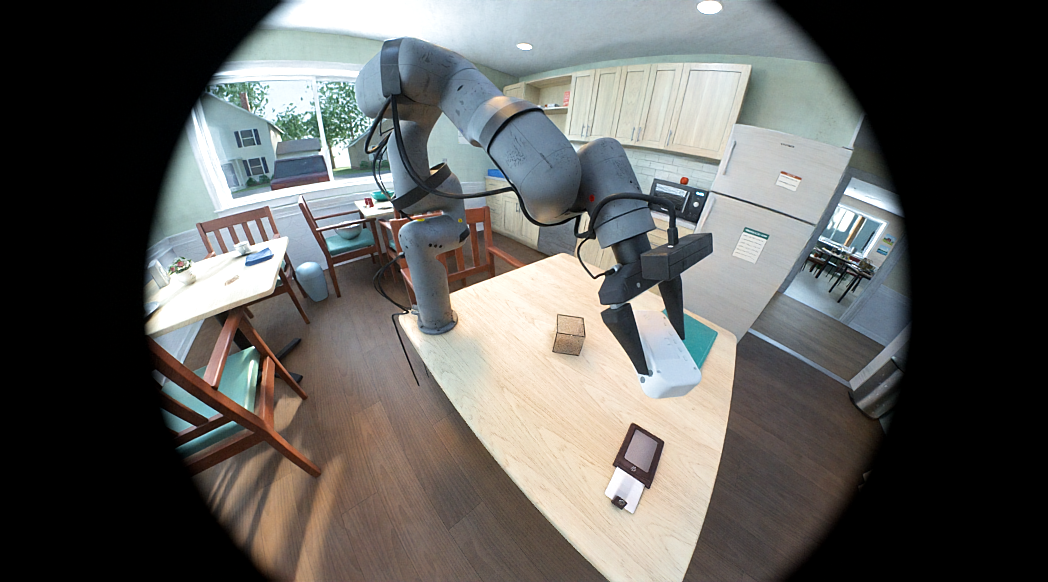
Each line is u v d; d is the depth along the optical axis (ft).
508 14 4.237
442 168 1.470
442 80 0.792
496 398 1.531
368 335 4.948
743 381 4.552
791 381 4.497
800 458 2.845
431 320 1.952
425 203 1.462
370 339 4.852
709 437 1.310
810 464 2.709
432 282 1.748
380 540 1.989
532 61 7.156
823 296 10.012
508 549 2.138
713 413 1.472
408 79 0.704
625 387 1.680
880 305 5.919
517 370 1.758
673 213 0.636
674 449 1.256
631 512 0.956
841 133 2.987
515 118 0.644
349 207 7.175
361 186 7.116
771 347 5.672
